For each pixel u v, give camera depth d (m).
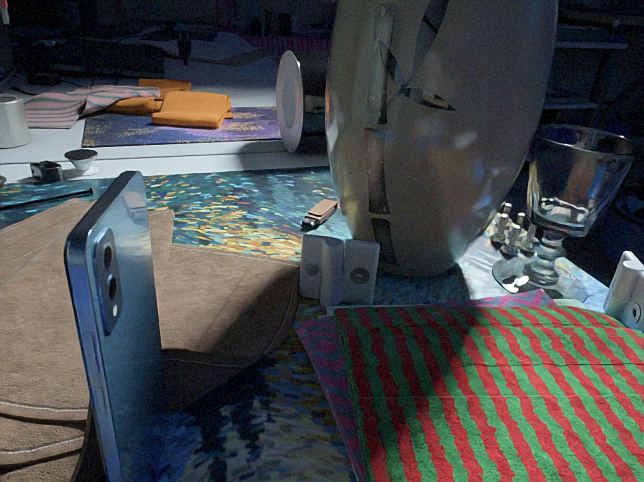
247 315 0.417
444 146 0.382
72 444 0.295
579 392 0.321
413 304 0.437
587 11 2.941
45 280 0.423
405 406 0.301
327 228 0.572
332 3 2.767
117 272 0.206
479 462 0.269
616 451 0.282
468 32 0.349
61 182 0.638
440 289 0.475
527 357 0.347
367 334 0.358
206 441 0.308
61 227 0.529
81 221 0.186
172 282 0.453
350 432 0.292
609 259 2.121
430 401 0.306
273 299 0.439
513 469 0.267
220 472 0.290
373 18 0.370
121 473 0.224
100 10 2.126
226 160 0.751
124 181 0.220
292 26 2.426
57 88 1.075
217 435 0.313
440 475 0.261
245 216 0.586
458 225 0.430
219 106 0.938
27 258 0.472
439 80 0.362
